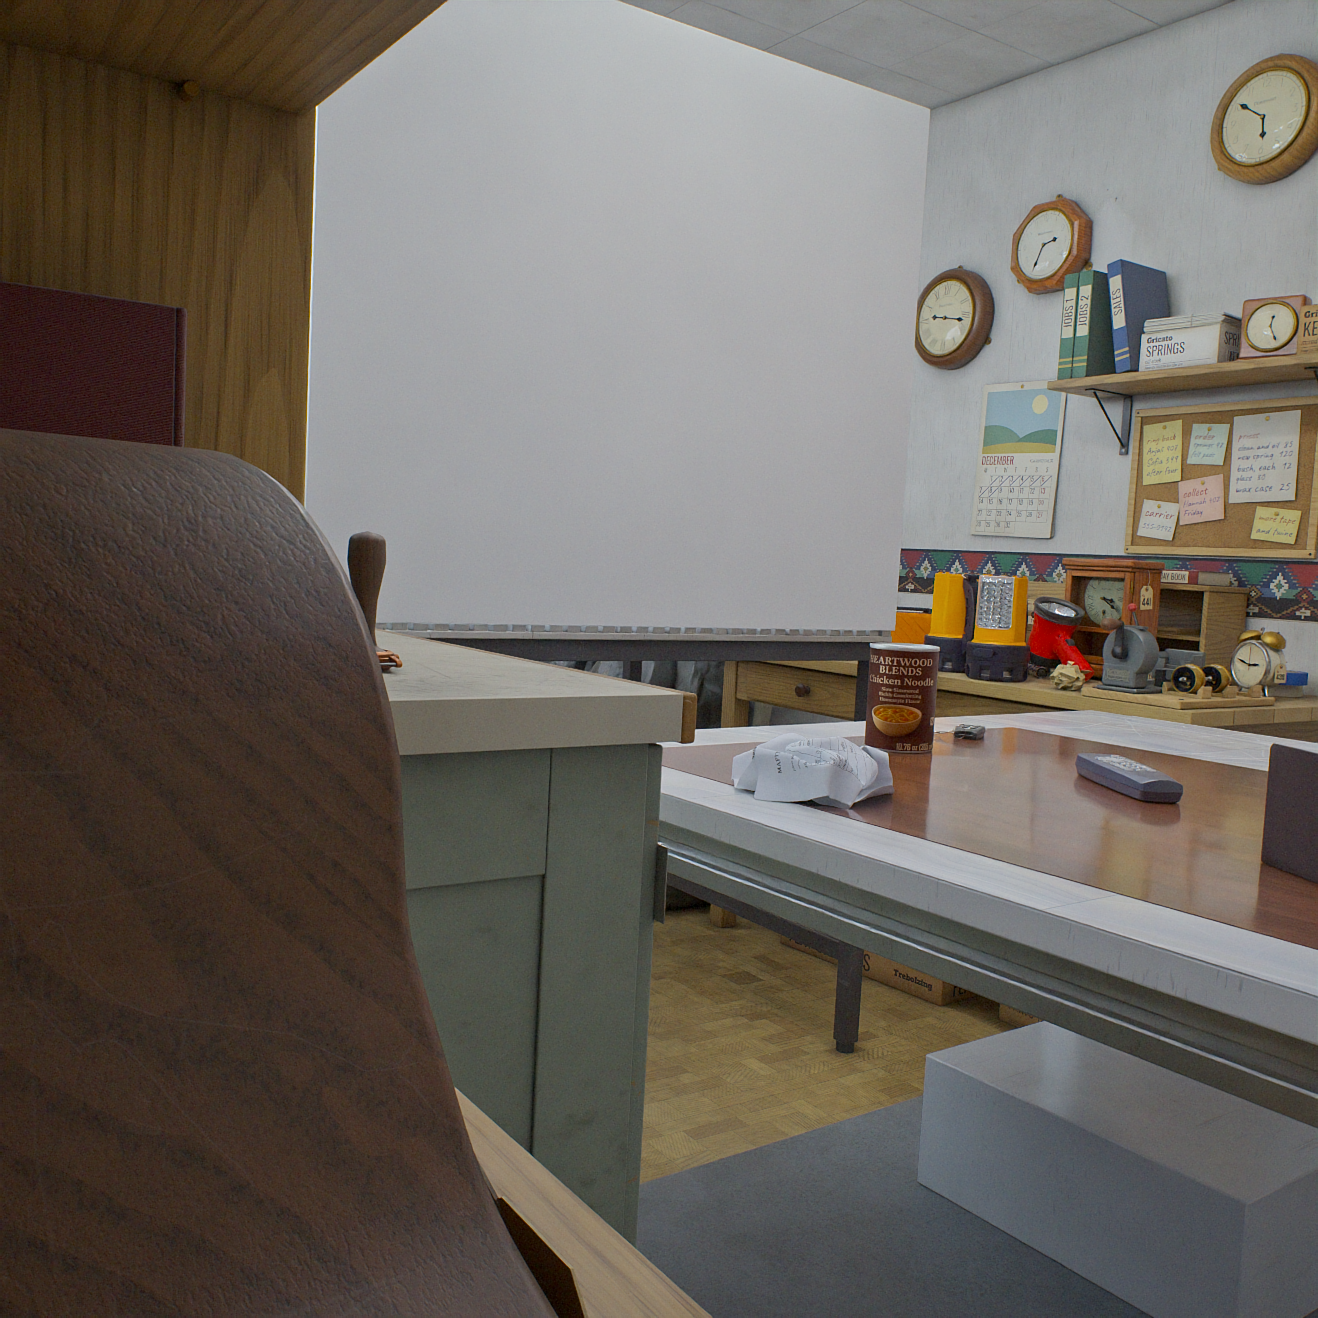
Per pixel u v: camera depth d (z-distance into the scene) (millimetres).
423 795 697
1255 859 907
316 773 194
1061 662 2660
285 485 502
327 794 195
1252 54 2720
